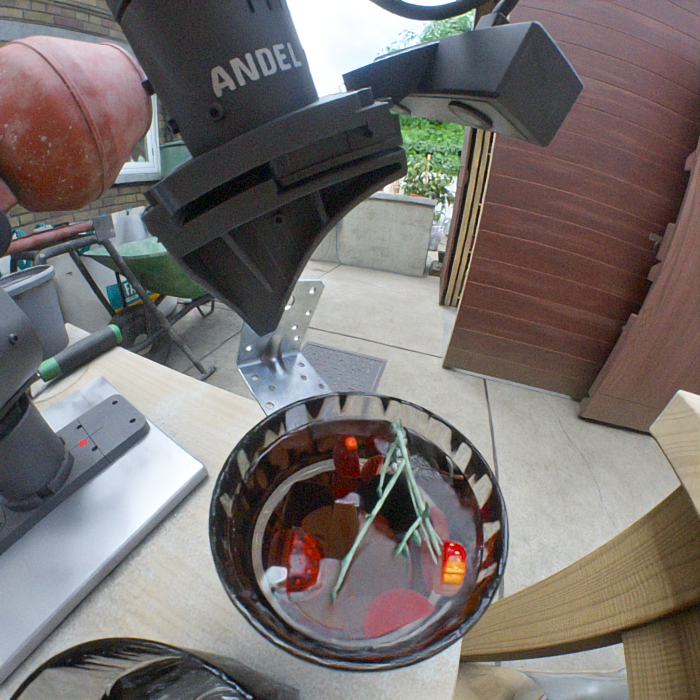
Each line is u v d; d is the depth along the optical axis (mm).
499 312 1170
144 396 251
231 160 68
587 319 1019
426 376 1357
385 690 84
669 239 602
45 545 101
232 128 67
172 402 249
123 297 1043
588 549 588
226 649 95
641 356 822
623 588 106
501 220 973
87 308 1218
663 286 670
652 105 489
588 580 141
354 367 1390
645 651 67
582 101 612
